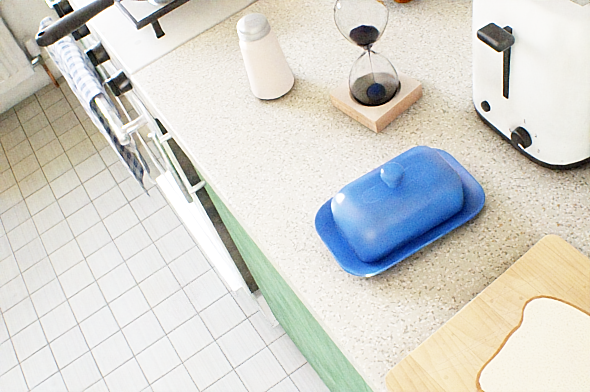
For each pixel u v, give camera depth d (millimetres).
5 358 1788
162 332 1726
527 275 578
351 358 601
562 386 495
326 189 721
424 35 845
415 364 551
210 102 860
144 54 979
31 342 1803
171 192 1764
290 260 674
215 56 920
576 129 609
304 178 739
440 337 561
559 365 506
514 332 534
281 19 939
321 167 743
